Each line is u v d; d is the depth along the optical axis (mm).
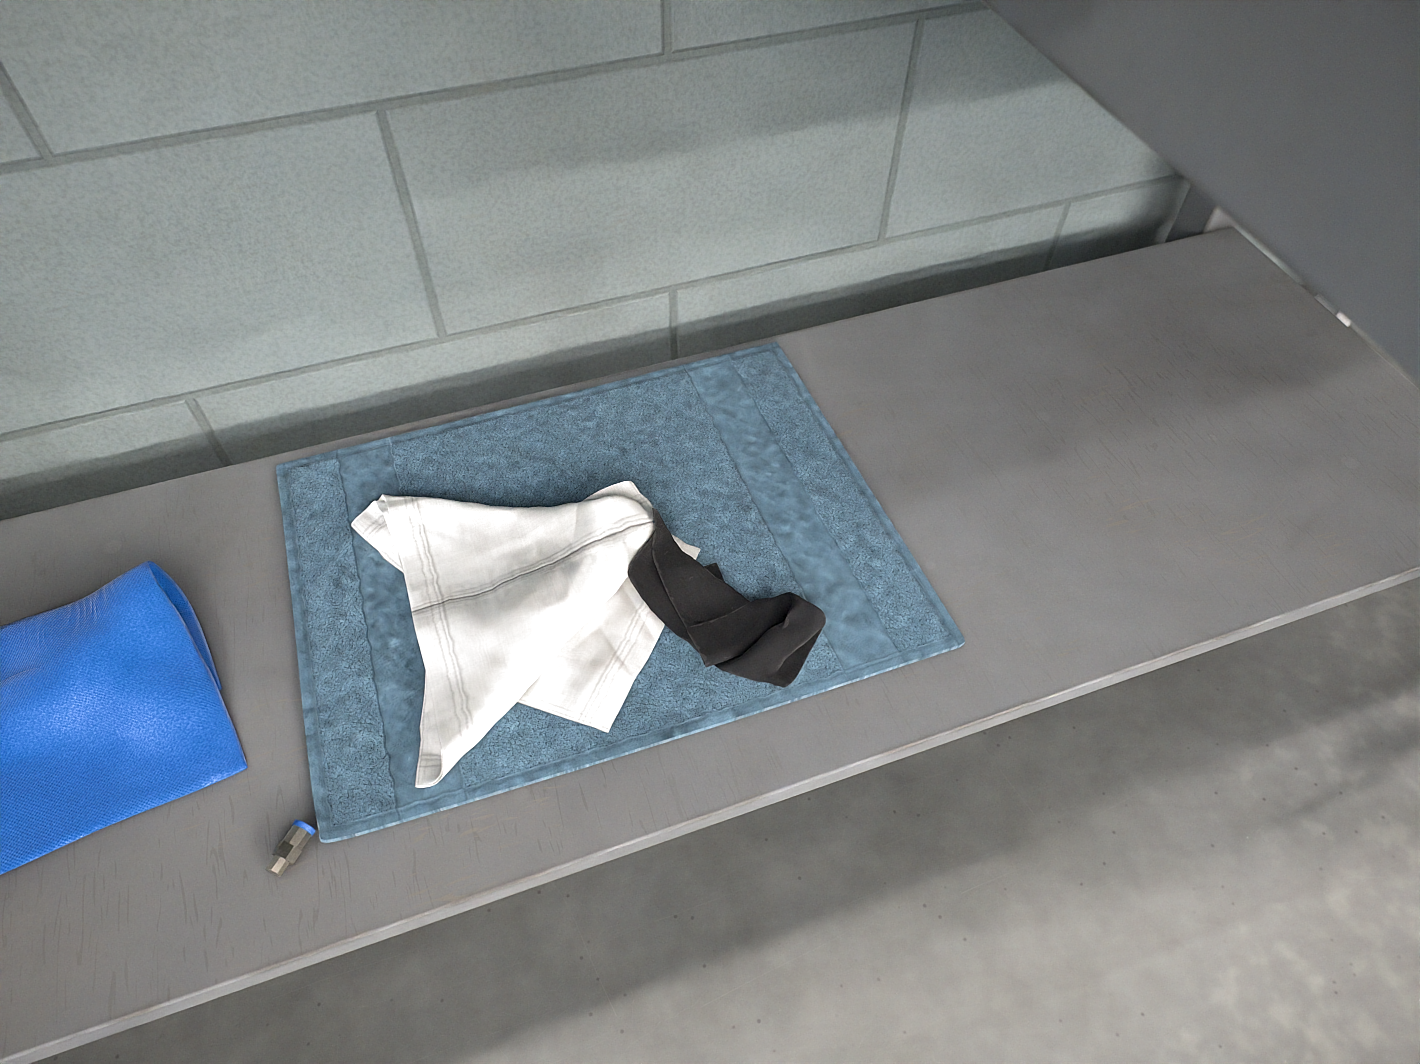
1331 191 290
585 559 638
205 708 592
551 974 685
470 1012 670
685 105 706
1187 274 872
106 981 505
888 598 651
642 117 702
